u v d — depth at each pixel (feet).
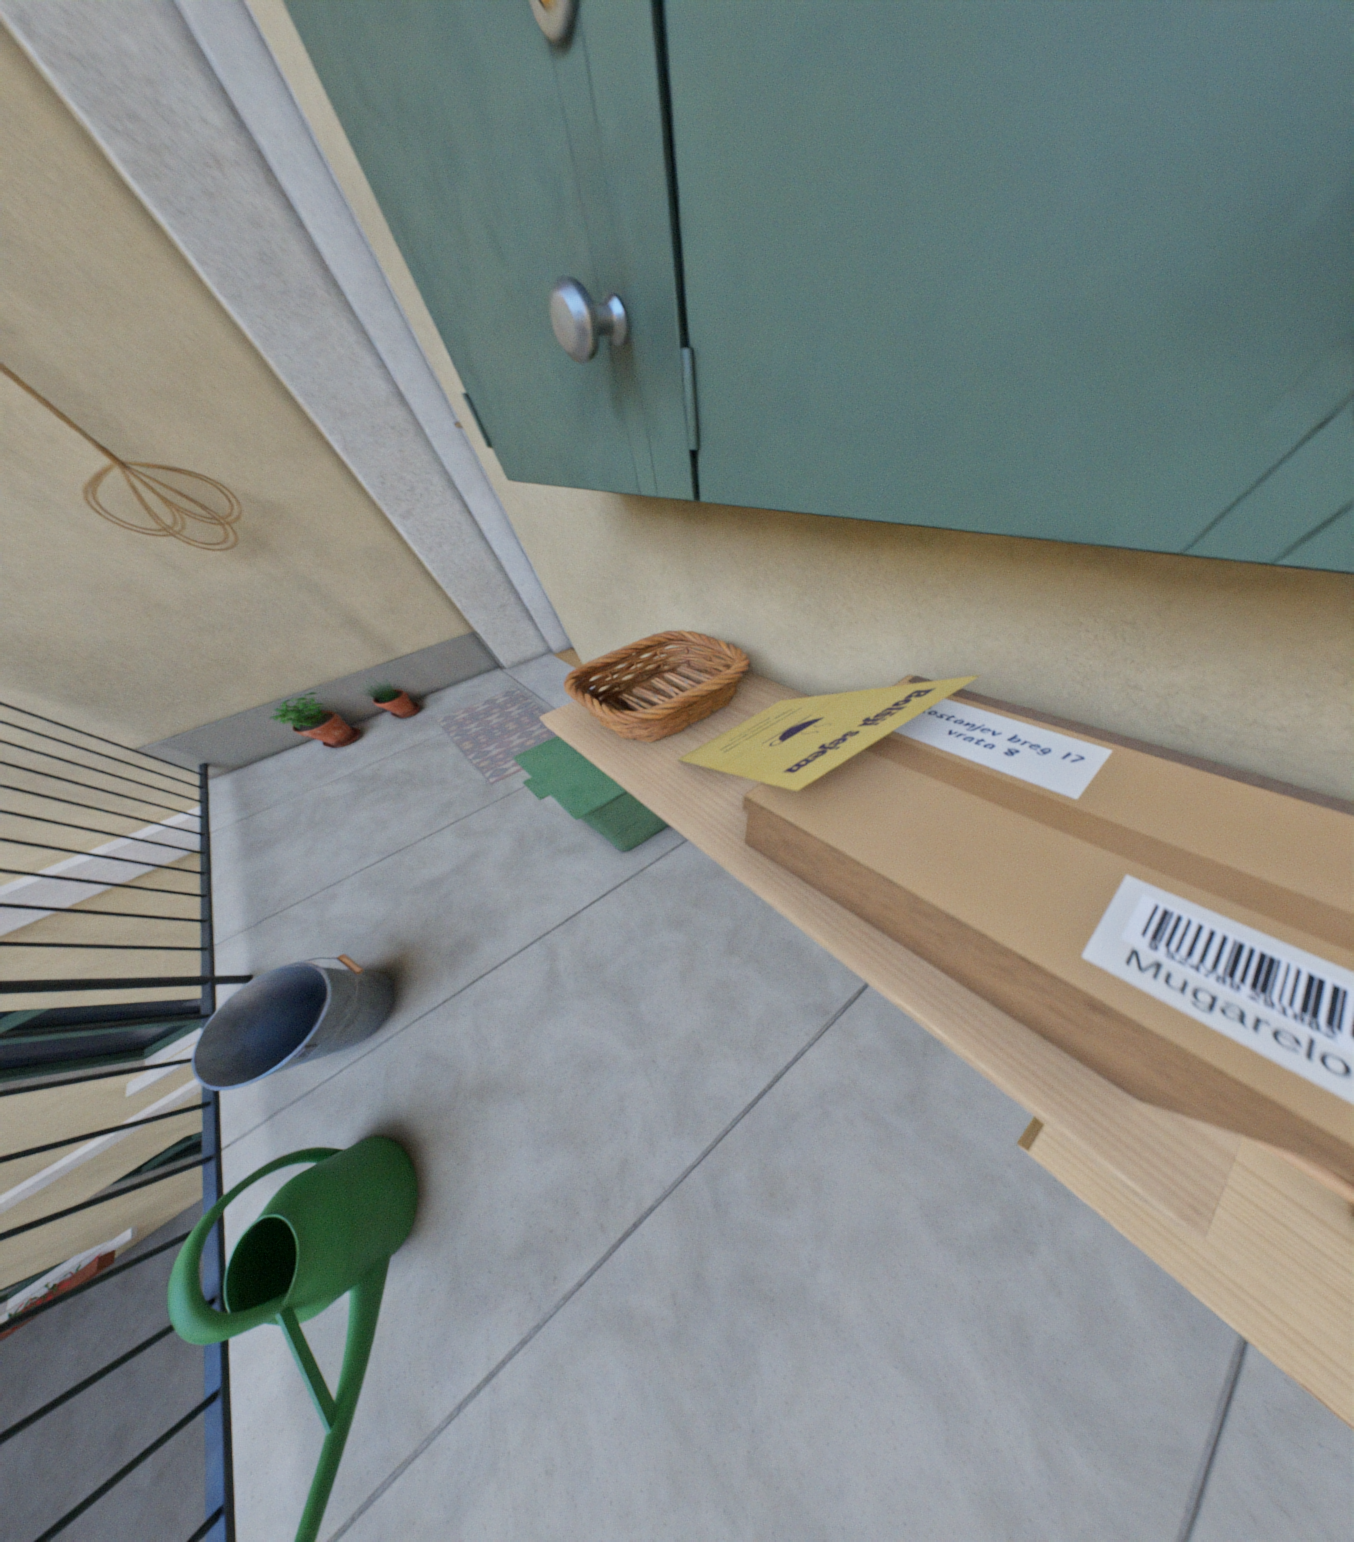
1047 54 0.255
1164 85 0.239
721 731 1.358
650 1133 2.327
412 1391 1.794
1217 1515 1.440
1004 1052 0.678
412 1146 2.395
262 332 3.085
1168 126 0.246
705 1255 1.985
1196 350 0.292
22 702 3.805
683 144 0.401
